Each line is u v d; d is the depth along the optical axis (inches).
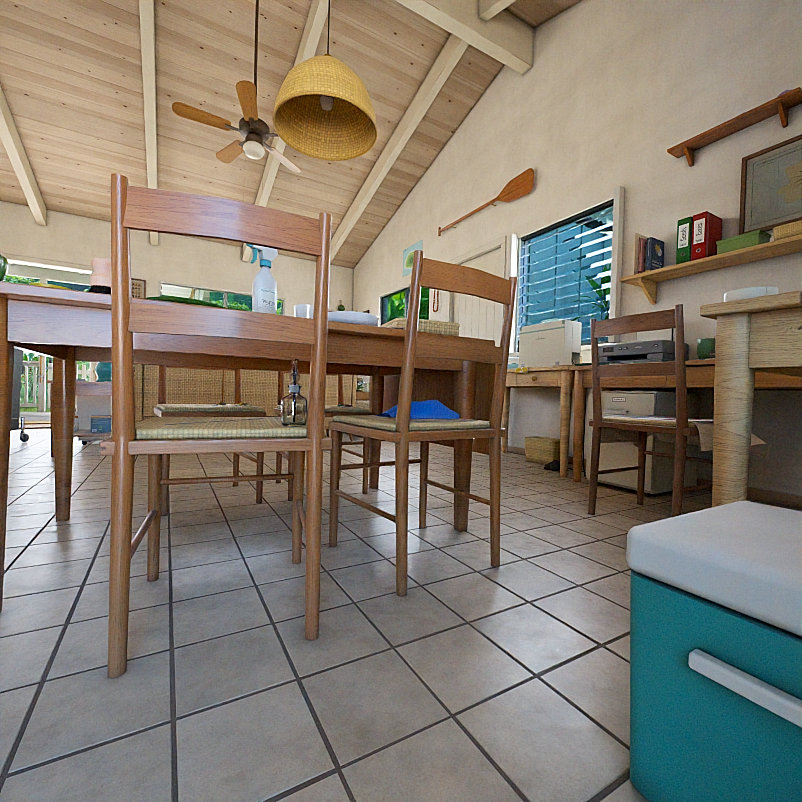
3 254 193.71
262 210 30.42
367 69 154.00
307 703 27.24
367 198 208.67
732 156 93.65
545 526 66.05
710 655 18.49
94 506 69.97
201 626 35.63
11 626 34.84
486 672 30.72
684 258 94.75
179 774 21.94
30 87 146.38
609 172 119.81
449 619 37.84
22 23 128.06
